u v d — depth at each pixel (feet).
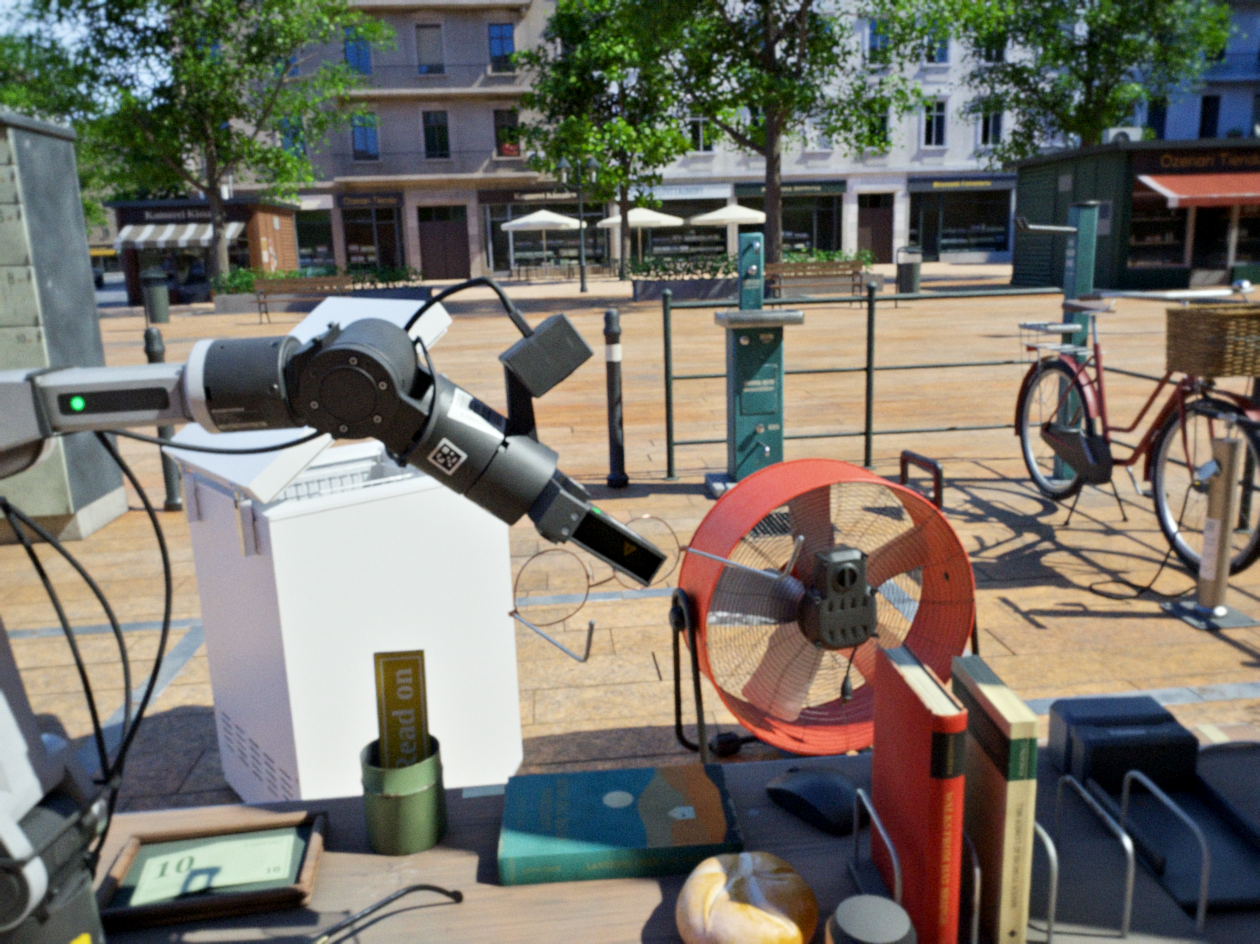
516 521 2.010
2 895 2.058
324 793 6.570
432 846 2.845
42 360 14.243
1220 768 3.118
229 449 2.189
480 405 1.985
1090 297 12.219
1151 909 2.423
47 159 14.555
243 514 6.193
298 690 6.340
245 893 2.573
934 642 7.404
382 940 2.461
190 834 2.876
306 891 2.591
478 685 7.263
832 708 8.025
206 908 2.550
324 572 6.338
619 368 16.836
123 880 2.703
